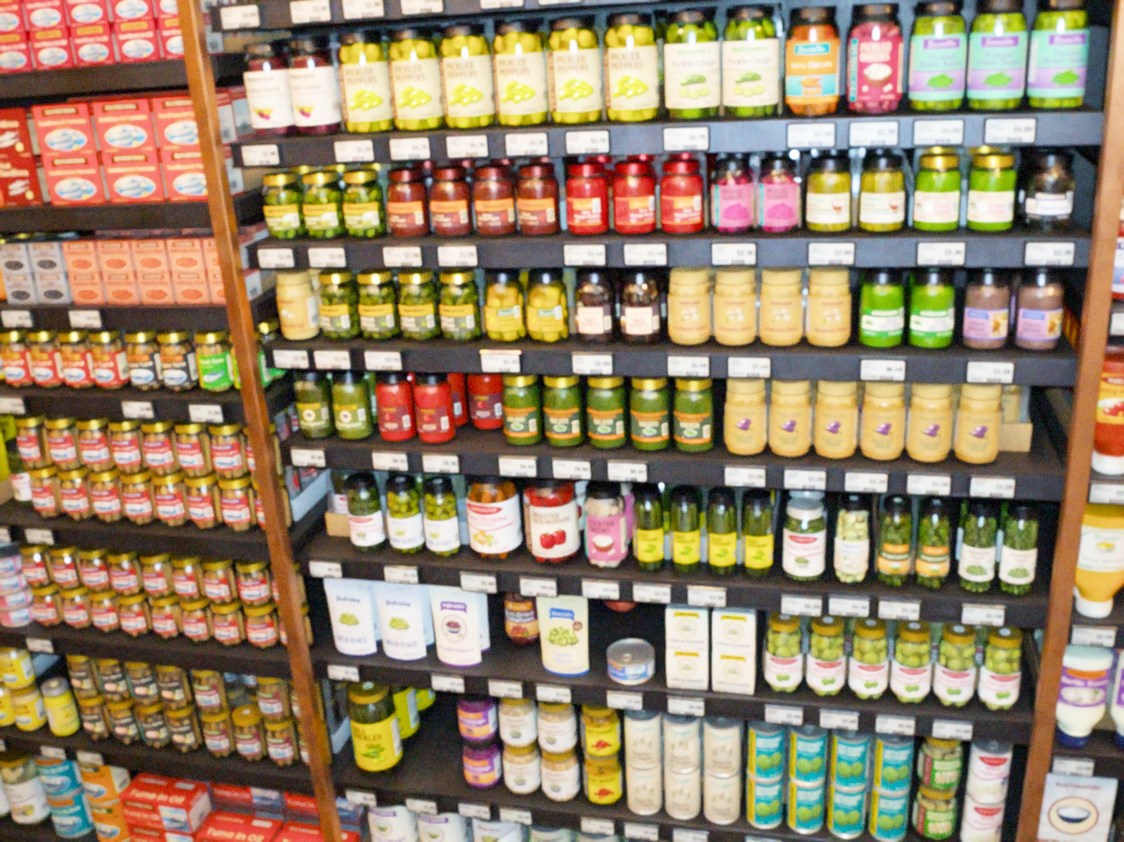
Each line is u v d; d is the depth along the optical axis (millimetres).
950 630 1744
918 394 1601
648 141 1537
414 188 1678
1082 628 1631
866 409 1631
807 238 1531
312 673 2012
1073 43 1371
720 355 1623
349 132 1720
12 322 1921
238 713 2210
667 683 1899
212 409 1872
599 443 1757
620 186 1592
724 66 1510
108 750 2294
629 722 1947
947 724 1749
